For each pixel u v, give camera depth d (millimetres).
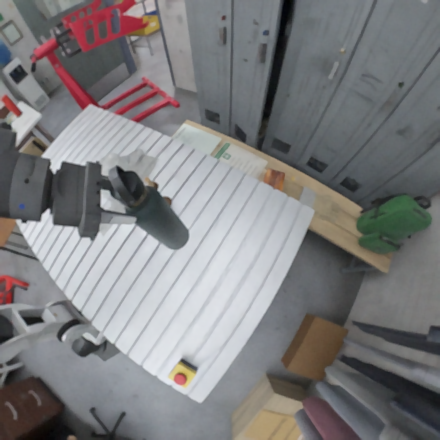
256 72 844
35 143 832
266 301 575
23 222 171
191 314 566
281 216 681
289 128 1159
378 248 779
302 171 1439
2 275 1168
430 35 281
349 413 220
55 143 875
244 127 1293
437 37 268
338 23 480
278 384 886
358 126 838
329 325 990
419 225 585
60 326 554
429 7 217
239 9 618
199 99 1371
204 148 1154
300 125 1086
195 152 793
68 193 203
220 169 759
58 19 967
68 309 667
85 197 218
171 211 357
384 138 781
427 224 558
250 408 791
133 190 253
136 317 560
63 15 976
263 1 501
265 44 660
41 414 579
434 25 247
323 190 1033
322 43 598
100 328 539
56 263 625
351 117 824
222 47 879
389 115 673
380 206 750
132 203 261
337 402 274
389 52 445
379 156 886
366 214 847
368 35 447
